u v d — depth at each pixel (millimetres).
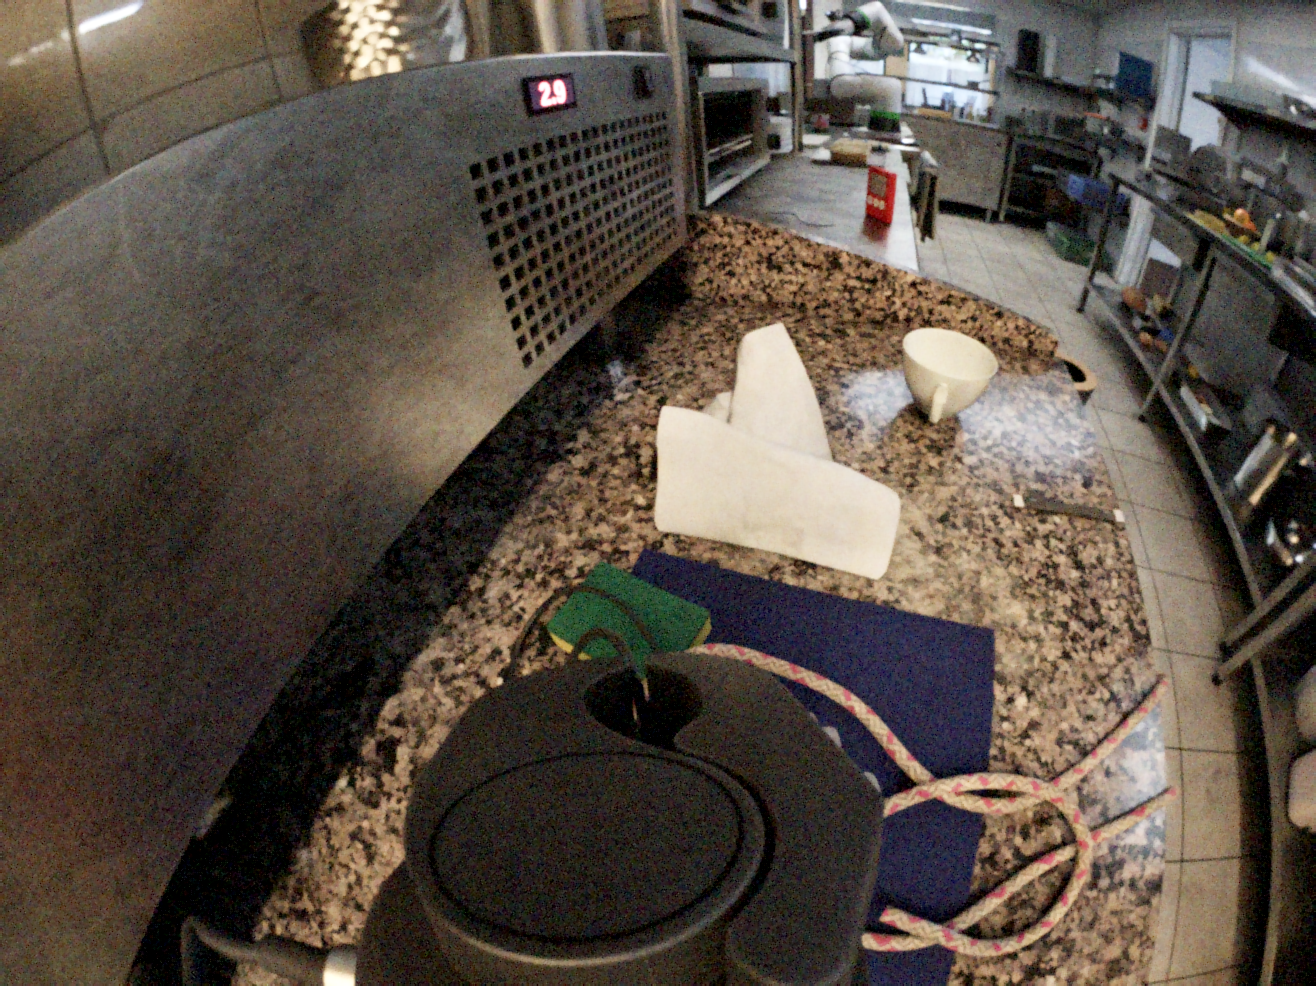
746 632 296
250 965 141
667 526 355
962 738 231
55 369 65
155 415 100
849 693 253
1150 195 1355
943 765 223
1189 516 1226
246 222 111
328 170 132
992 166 3199
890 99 1579
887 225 677
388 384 191
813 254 531
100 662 85
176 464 110
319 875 194
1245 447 1136
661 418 328
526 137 222
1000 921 159
